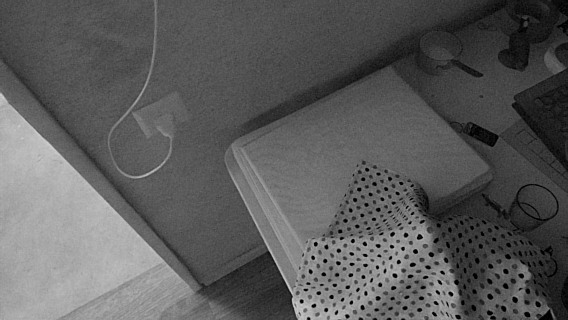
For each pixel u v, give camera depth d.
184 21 0.683
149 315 1.434
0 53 0.575
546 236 0.772
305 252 0.751
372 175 0.829
